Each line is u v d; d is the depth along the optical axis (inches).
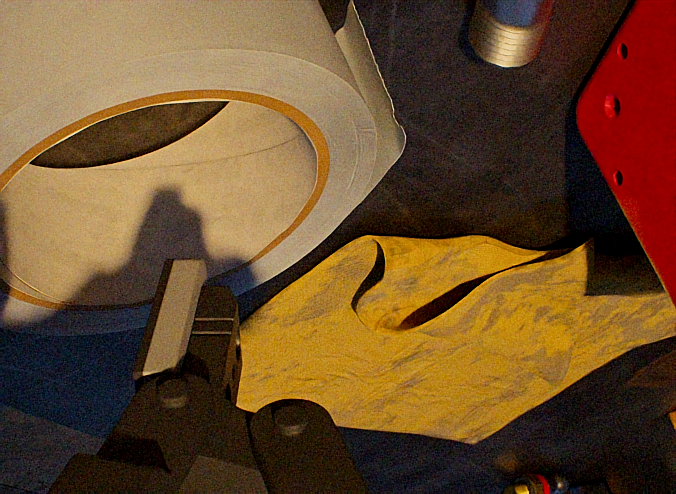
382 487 26.85
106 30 8.84
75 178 12.42
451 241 16.61
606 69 14.04
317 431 6.54
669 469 36.78
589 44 14.08
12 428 99.20
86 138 12.20
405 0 12.14
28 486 111.32
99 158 12.57
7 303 10.96
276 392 19.69
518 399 24.69
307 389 20.08
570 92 14.88
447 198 16.13
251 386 19.12
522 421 26.32
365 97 11.66
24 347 15.48
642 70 13.40
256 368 18.61
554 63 14.17
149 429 6.57
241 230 12.02
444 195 16.02
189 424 6.60
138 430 6.56
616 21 13.85
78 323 11.76
